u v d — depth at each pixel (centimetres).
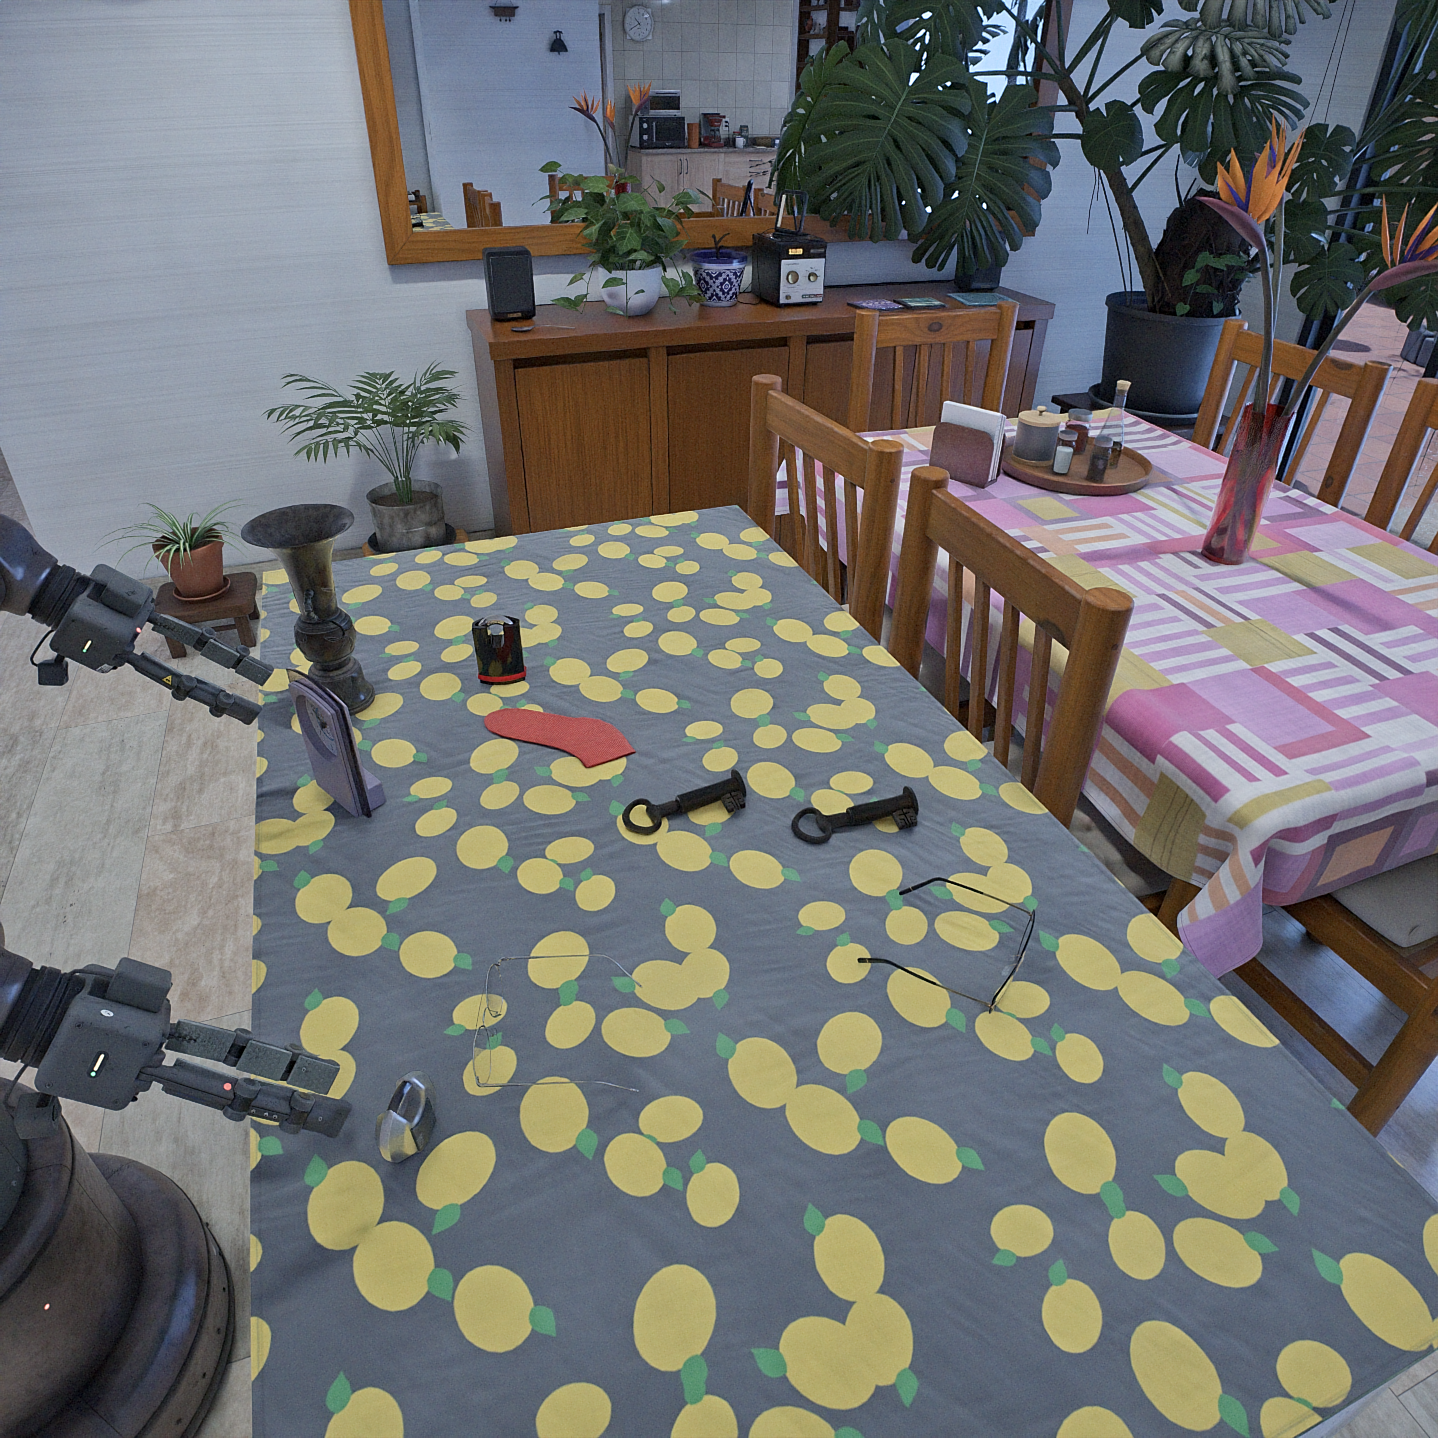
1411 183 286.0
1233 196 141.7
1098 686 113.9
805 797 113.8
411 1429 59.7
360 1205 72.1
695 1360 63.6
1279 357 231.1
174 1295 122.3
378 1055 83.4
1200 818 126.7
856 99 291.0
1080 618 111.7
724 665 138.3
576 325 286.2
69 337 271.0
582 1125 78.2
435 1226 71.0
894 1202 73.1
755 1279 68.2
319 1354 63.3
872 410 325.6
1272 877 126.6
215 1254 135.7
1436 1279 67.5
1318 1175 74.6
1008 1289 67.6
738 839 107.6
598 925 96.6
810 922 97.3
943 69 284.7
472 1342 64.3
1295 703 140.0
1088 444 231.9
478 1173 74.6
